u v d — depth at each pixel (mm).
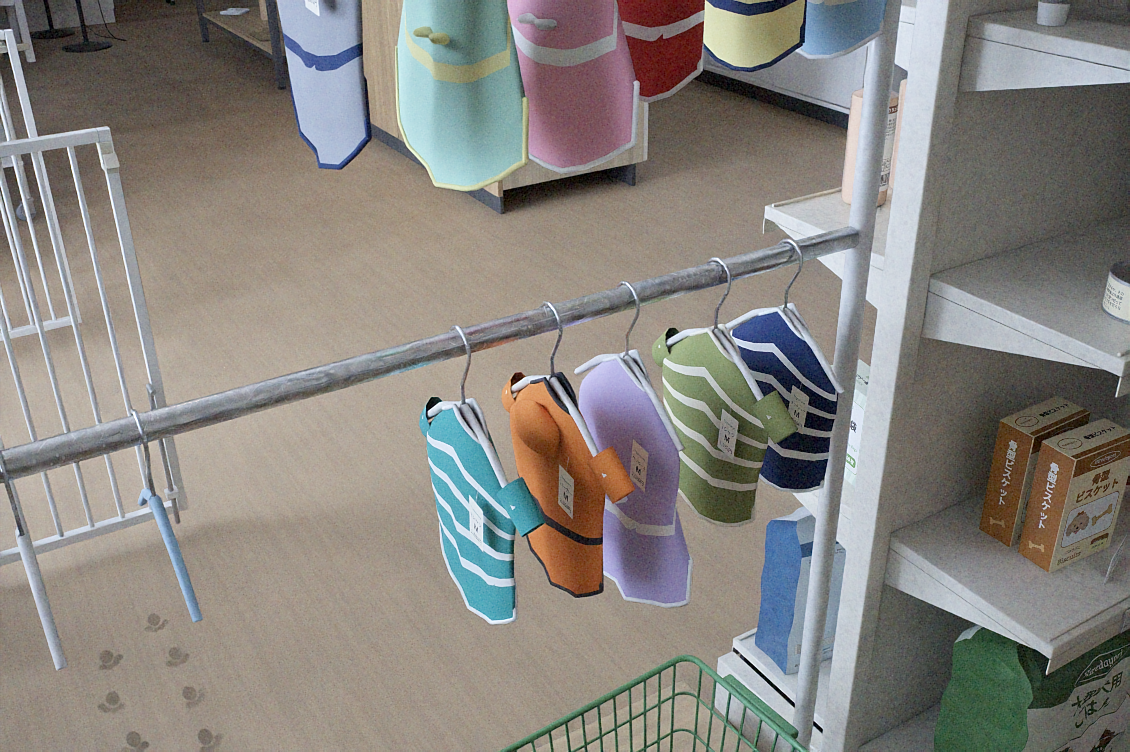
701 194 3803
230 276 3232
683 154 4207
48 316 3007
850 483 1407
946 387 1257
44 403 2583
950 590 1245
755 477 1048
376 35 4160
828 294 3058
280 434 2445
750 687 1608
